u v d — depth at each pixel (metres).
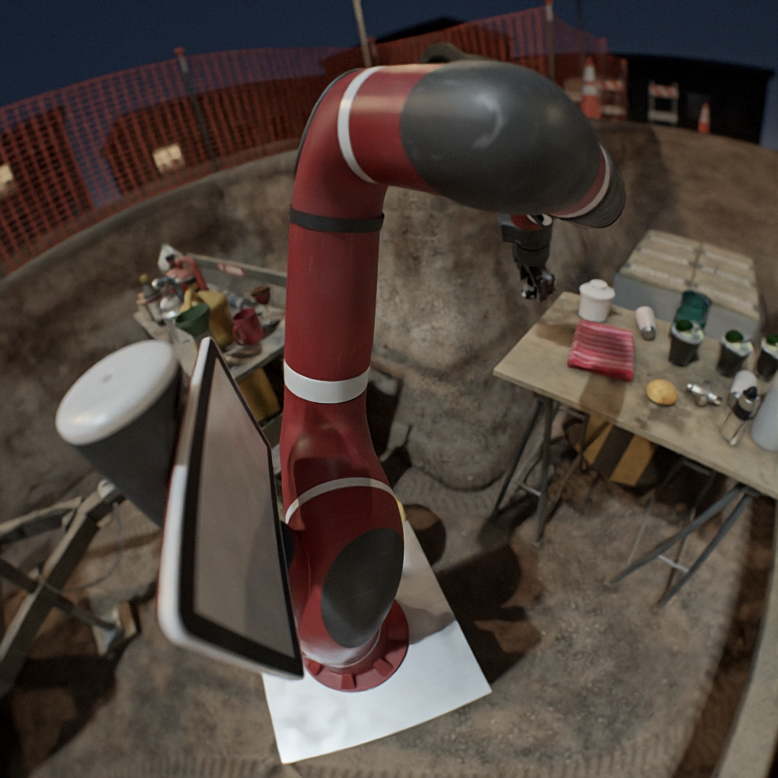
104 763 0.718
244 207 2.239
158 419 0.164
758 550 0.950
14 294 1.541
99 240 1.852
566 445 1.590
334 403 0.413
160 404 0.164
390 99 0.196
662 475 1.121
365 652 0.451
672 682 0.752
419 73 0.185
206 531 0.176
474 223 1.431
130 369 0.167
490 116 0.159
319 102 0.243
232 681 1.018
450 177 0.201
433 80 0.173
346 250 0.319
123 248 1.996
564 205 0.224
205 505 0.187
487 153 0.173
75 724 0.817
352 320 0.358
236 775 0.753
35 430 1.795
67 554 0.974
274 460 1.462
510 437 1.583
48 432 1.852
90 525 1.089
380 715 0.455
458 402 1.544
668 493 1.274
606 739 0.694
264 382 1.569
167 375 0.169
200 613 0.135
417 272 1.493
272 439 1.183
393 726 0.439
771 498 1.078
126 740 0.806
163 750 0.798
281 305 2.319
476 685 0.470
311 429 0.422
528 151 0.165
